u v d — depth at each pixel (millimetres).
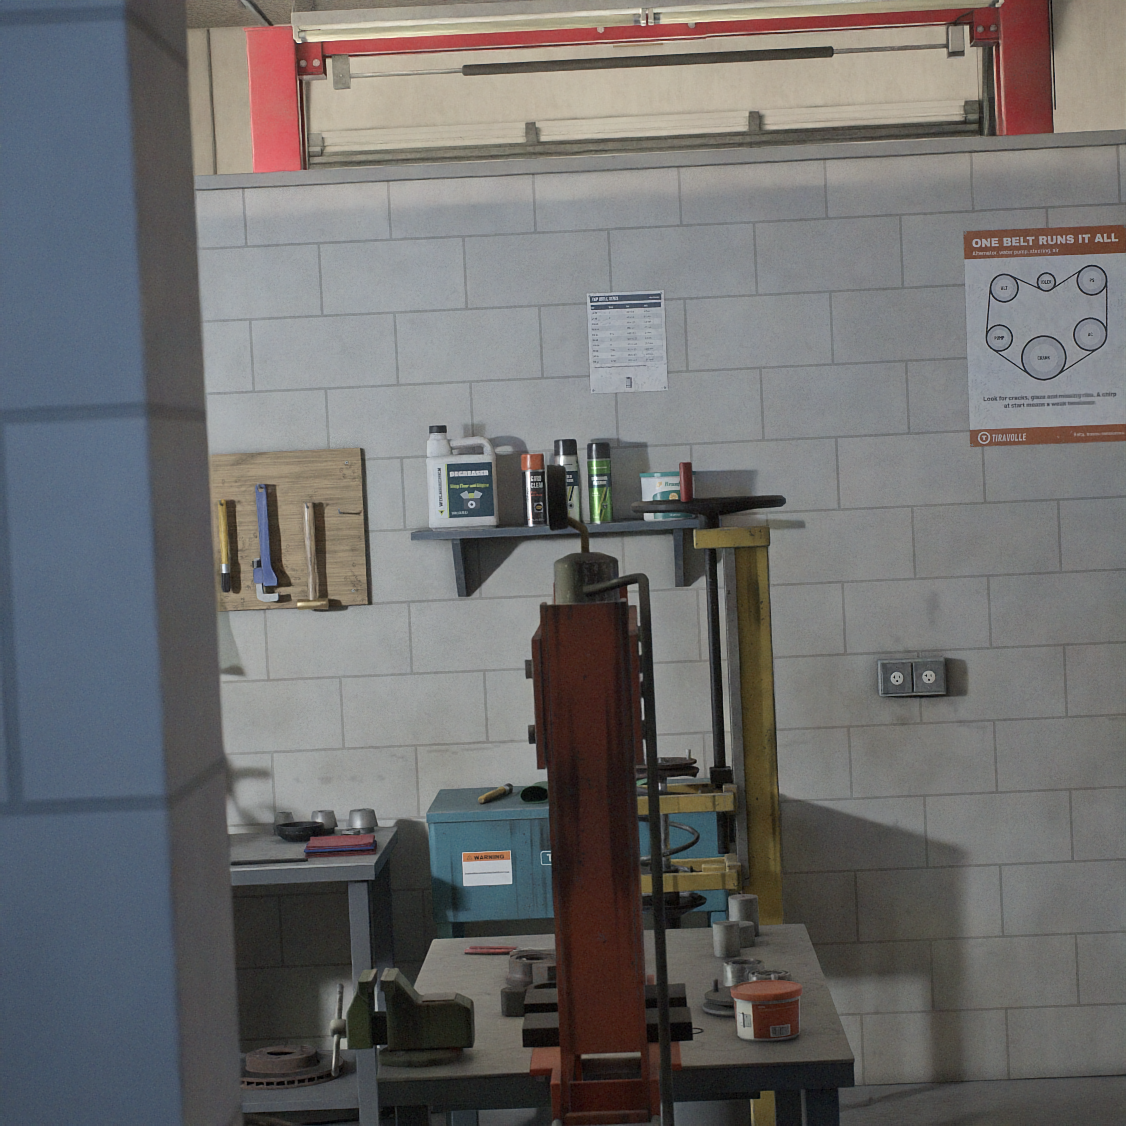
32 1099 1455
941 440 7806
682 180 7796
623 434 7827
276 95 11662
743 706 5774
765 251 7798
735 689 5761
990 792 7840
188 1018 1476
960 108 15492
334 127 15592
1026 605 7818
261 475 7836
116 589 1444
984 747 7835
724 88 15531
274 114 11665
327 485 7833
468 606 7855
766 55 11725
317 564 7842
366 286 7829
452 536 7629
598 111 15553
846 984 7870
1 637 1446
